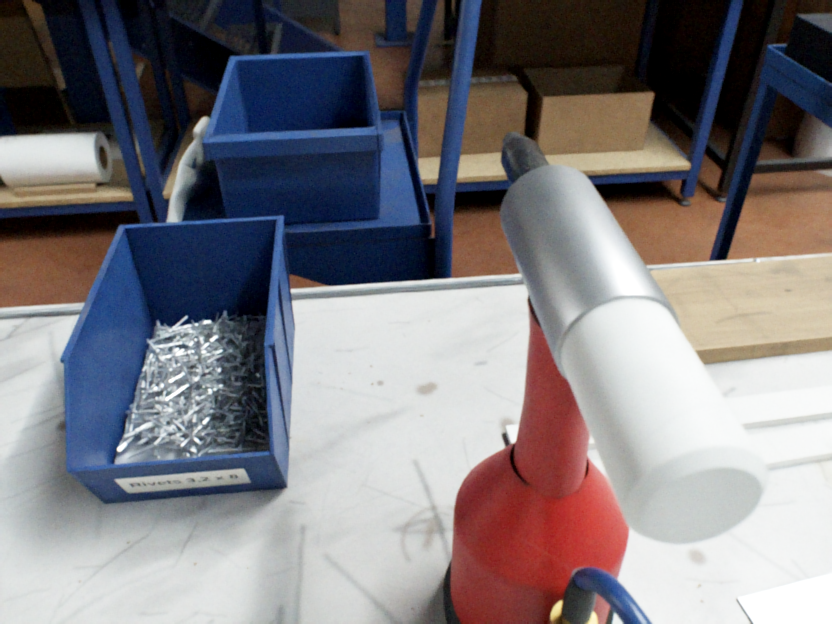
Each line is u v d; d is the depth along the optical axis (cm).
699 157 251.7
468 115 251.0
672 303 70.8
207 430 56.8
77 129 280.7
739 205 135.1
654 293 25.6
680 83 366.0
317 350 68.3
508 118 254.1
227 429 55.9
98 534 52.0
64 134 235.8
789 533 51.7
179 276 66.1
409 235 84.8
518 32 293.6
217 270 66.2
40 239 247.6
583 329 25.2
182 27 306.8
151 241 63.6
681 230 249.6
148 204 241.7
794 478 55.7
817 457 56.7
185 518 53.1
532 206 31.4
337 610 47.2
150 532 52.1
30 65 286.7
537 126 255.5
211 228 63.5
